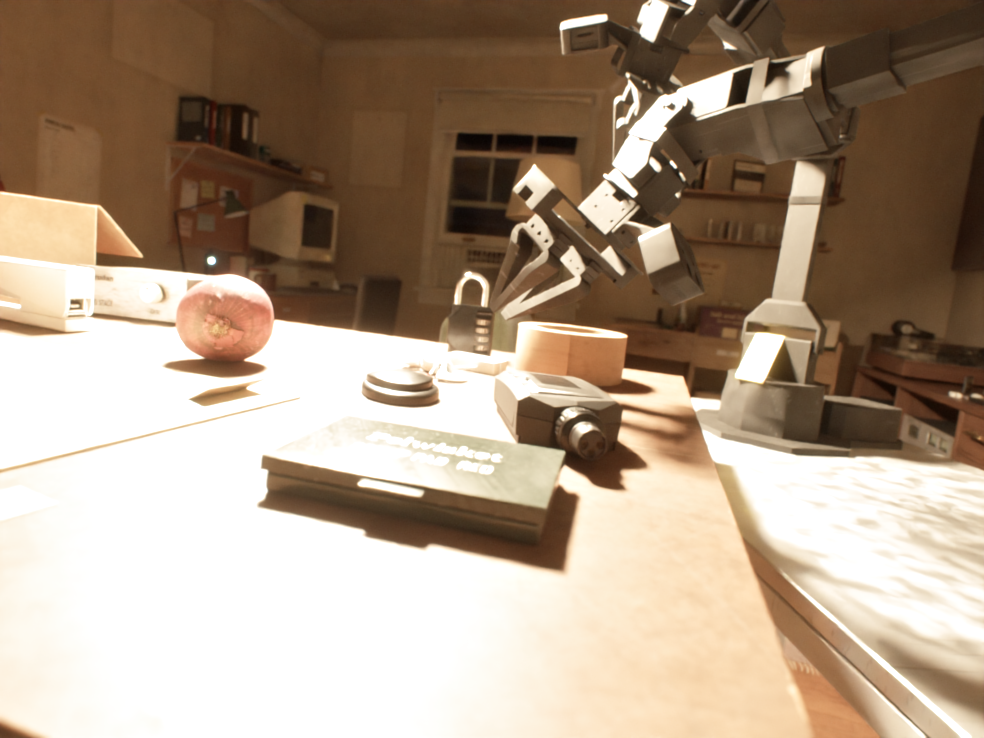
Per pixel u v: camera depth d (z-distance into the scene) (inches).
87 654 5.15
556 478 9.23
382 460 9.21
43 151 92.78
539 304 20.26
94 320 25.47
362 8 134.93
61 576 6.27
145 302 26.66
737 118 16.37
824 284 131.19
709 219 136.80
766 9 22.23
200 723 4.53
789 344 31.46
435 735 4.65
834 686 13.66
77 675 4.89
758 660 6.06
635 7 121.15
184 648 5.35
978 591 16.04
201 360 18.96
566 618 6.46
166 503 8.29
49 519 7.48
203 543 7.28
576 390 13.55
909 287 126.63
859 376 115.42
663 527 9.26
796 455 28.75
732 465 25.83
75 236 27.96
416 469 8.96
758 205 133.63
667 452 13.68
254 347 18.61
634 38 23.00
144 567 6.61
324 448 9.50
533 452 10.48
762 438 30.08
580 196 109.18
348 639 5.72
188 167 120.80
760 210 133.60
